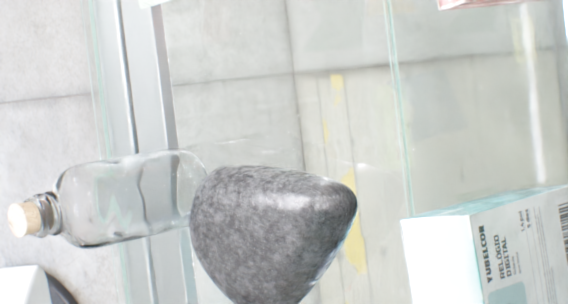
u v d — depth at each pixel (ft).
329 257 1.937
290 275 1.942
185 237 2.302
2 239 8.398
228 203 1.998
